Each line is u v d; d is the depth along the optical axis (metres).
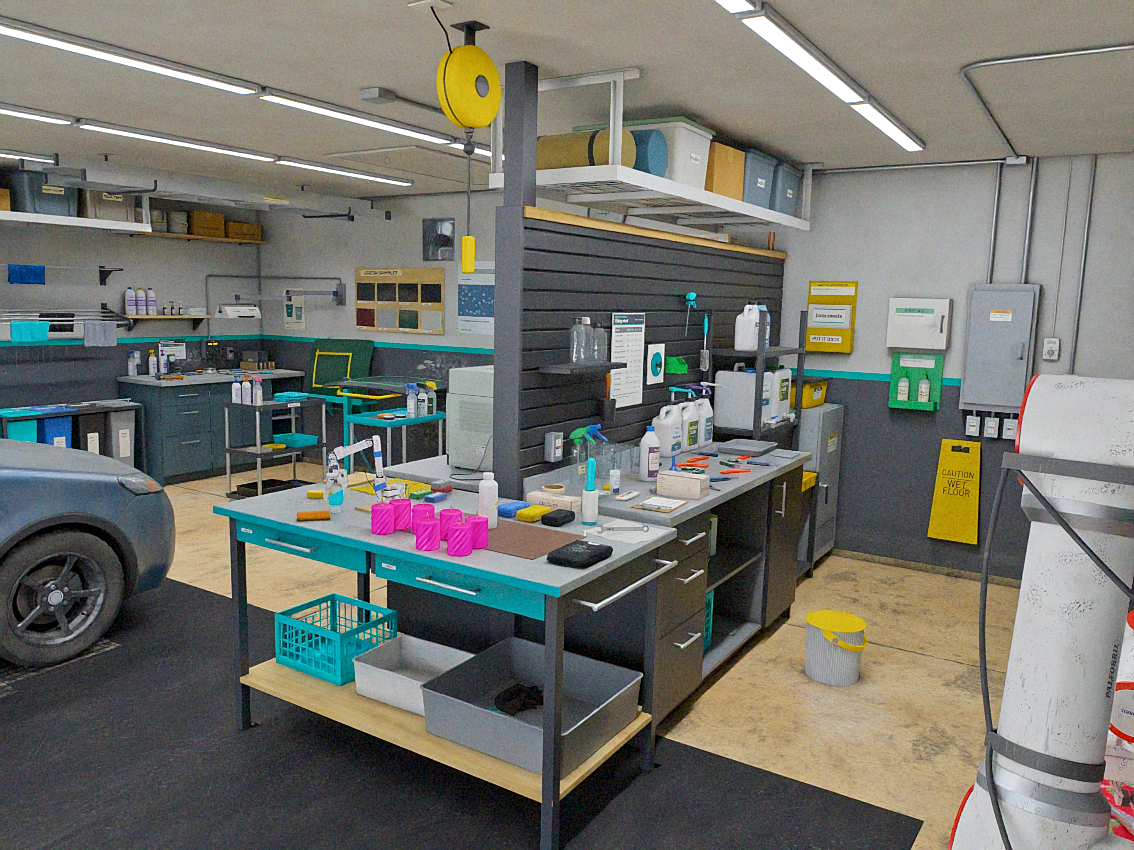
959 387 5.203
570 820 2.740
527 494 3.173
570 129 4.370
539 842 2.625
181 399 7.284
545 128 4.360
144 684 3.614
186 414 7.337
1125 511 0.784
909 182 5.229
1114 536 0.796
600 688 3.046
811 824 2.749
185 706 3.431
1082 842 0.776
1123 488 0.785
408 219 7.420
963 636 4.371
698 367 4.709
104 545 3.892
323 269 8.051
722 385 4.526
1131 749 1.121
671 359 4.295
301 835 2.632
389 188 6.950
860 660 3.817
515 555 2.588
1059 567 0.811
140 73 3.446
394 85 3.544
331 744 3.168
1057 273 4.863
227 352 8.270
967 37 2.740
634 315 3.978
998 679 3.872
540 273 3.315
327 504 3.173
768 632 4.362
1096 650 0.793
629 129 3.859
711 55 3.007
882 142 4.517
